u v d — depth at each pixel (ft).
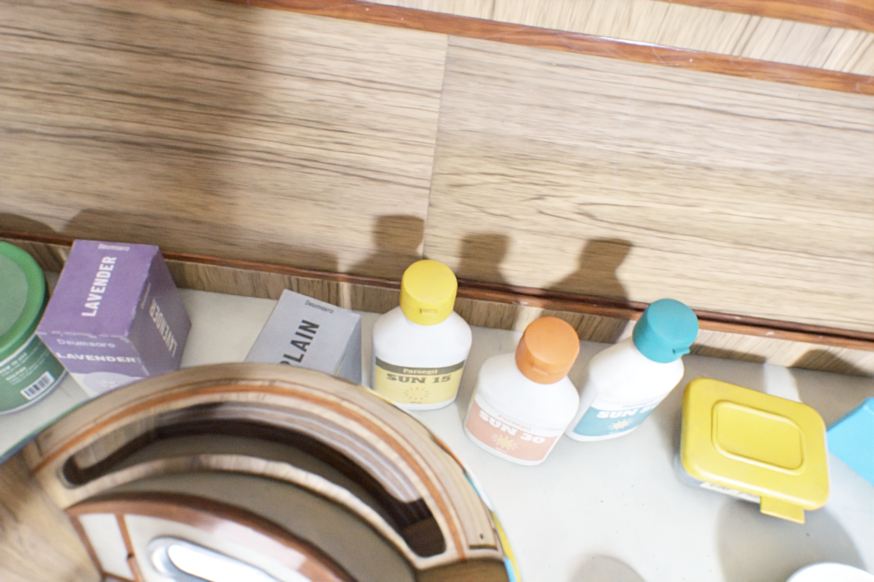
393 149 1.311
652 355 1.308
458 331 1.407
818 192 1.350
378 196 1.431
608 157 1.321
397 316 1.377
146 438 0.229
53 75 1.230
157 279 1.459
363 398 0.286
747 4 0.949
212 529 0.203
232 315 1.758
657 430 1.699
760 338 1.738
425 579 0.221
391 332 1.387
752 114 1.203
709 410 1.580
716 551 1.541
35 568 0.195
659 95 1.186
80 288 1.364
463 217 1.514
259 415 0.245
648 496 1.598
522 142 1.308
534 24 1.035
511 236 1.556
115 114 1.298
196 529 0.202
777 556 1.549
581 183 1.389
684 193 1.387
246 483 0.217
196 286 1.769
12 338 1.355
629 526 1.552
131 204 1.530
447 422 1.651
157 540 0.198
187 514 0.205
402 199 1.432
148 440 0.228
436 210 1.502
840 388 1.828
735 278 1.614
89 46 1.168
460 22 1.047
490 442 1.556
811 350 1.763
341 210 1.481
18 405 1.524
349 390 0.289
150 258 1.423
